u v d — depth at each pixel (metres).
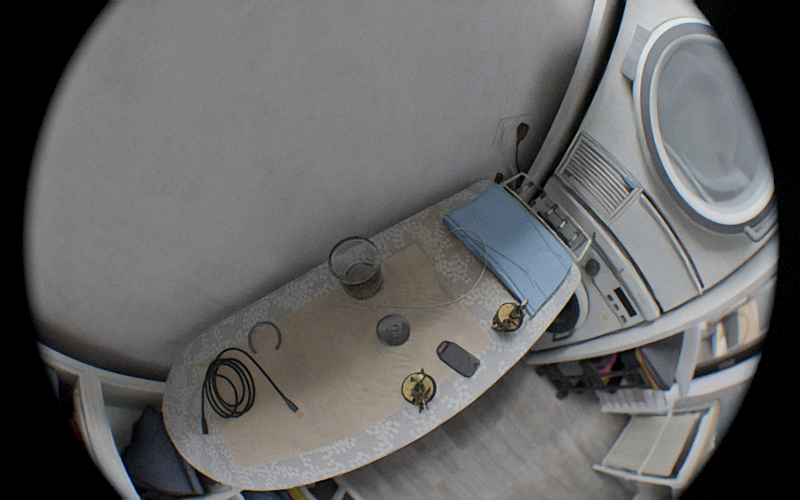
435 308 0.359
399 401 0.277
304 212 0.322
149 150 0.102
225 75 0.117
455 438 0.827
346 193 0.347
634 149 0.269
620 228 0.390
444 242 0.428
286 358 0.304
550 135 0.439
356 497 0.581
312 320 0.343
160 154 0.116
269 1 0.083
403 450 0.796
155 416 0.163
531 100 0.416
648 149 0.216
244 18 0.083
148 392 0.185
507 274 0.363
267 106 0.172
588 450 0.595
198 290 0.272
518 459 0.697
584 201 0.510
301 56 0.150
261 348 0.308
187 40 0.062
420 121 0.313
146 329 0.210
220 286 0.305
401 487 0.655
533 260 0.377
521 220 0.424
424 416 0.263
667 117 0.262
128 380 0.135
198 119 0.128
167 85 0.078
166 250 0.185
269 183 0.245
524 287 0.349
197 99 0.113
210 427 0.200
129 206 0.110
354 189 0.351
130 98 0.051
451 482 0.663
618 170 0.337
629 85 0.196
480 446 0.785
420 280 0.386
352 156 0.297
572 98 0.325
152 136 0.097
